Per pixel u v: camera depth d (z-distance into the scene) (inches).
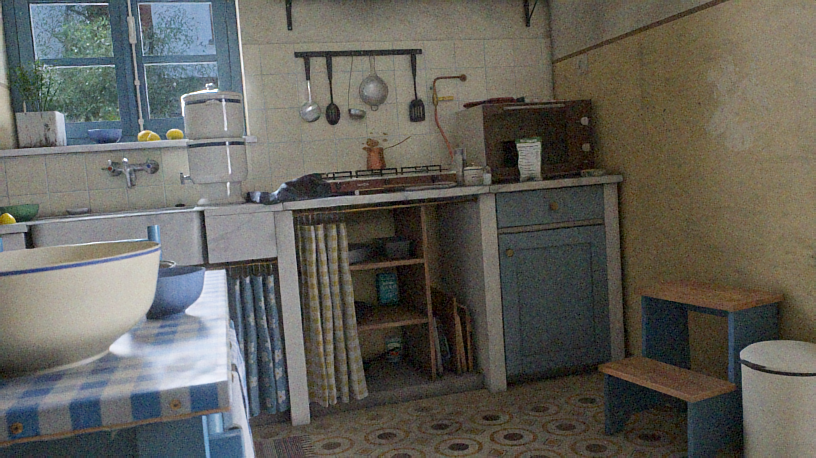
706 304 81.91
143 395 23.81
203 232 97.10
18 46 117.64
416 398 109.98
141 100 123.22
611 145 116.25
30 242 93.90
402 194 103.14
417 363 120.25
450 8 127.76
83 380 25.89
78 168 112.25
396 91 125.69
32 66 118.17
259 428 102.30
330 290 105.21
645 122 106.44
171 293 36.07
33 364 26.74
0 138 109.29
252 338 99.02
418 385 109.99
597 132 120.15
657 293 88.94
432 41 126.92
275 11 119.35
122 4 120.97
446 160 129.11
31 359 26.35
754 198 86.00
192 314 37.76
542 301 112.00
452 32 128.16
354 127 124.04
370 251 113.15
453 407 105.36
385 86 122.69
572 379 114.54
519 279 110.65
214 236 96.30
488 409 103.39
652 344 93.03
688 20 94.73
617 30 111.39
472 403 106.47
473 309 115.05
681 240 100.64
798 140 78.61
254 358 99.49
